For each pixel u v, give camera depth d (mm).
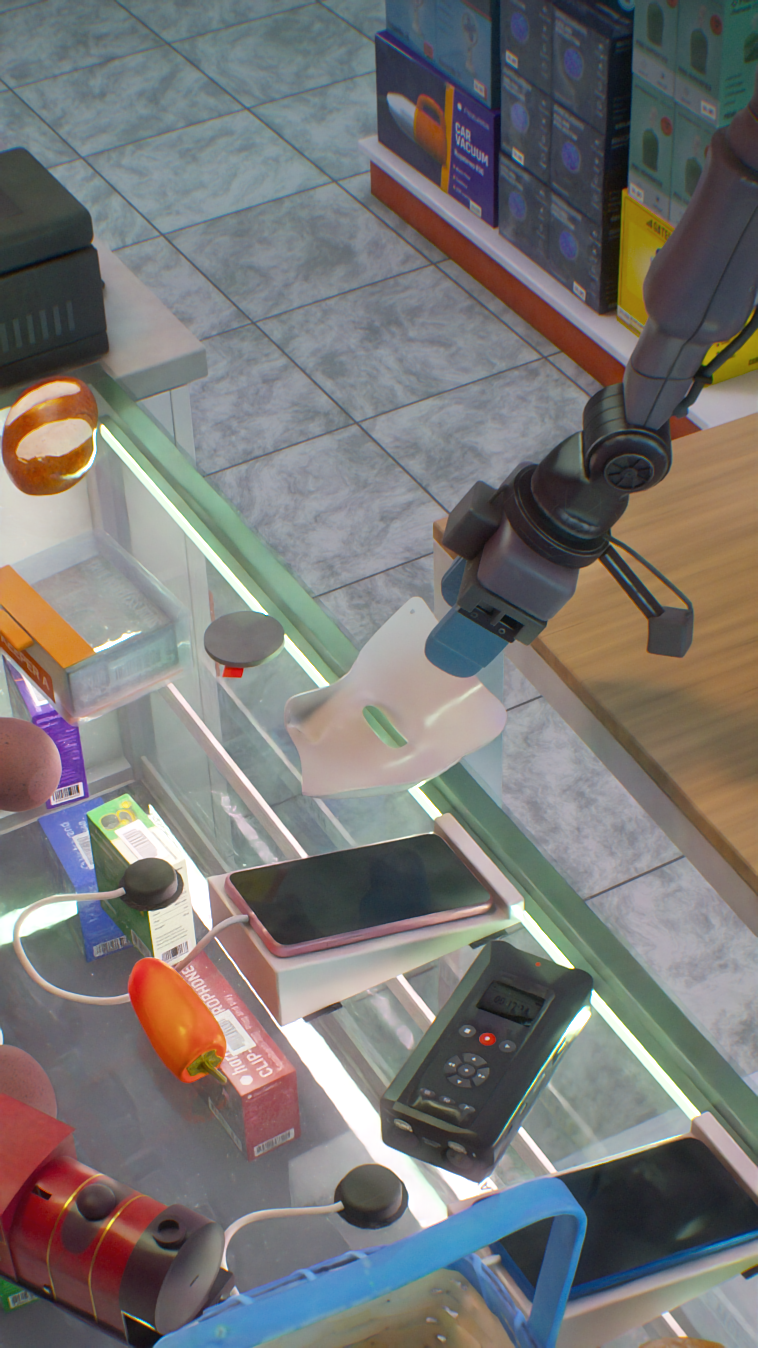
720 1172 1256
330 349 3626
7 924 2073
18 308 1884
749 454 1725
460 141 3657
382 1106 1284
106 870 1726
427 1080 1290
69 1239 1171
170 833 2144
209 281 3794
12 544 1991
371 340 3638
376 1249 1110
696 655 1563
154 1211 1174
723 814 1452
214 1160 1871
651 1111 2513
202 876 2102
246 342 3654
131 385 1948
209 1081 1873
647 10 3076
